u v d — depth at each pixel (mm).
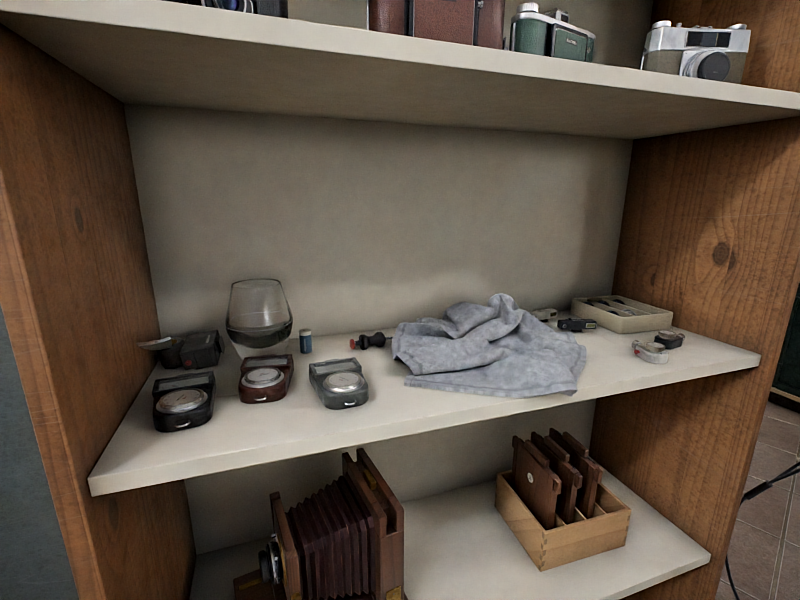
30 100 288
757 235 584
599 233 791
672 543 705
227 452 356
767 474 1553
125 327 437
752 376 604
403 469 773
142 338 491
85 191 366
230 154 546
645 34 716
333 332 657
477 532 723
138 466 336
